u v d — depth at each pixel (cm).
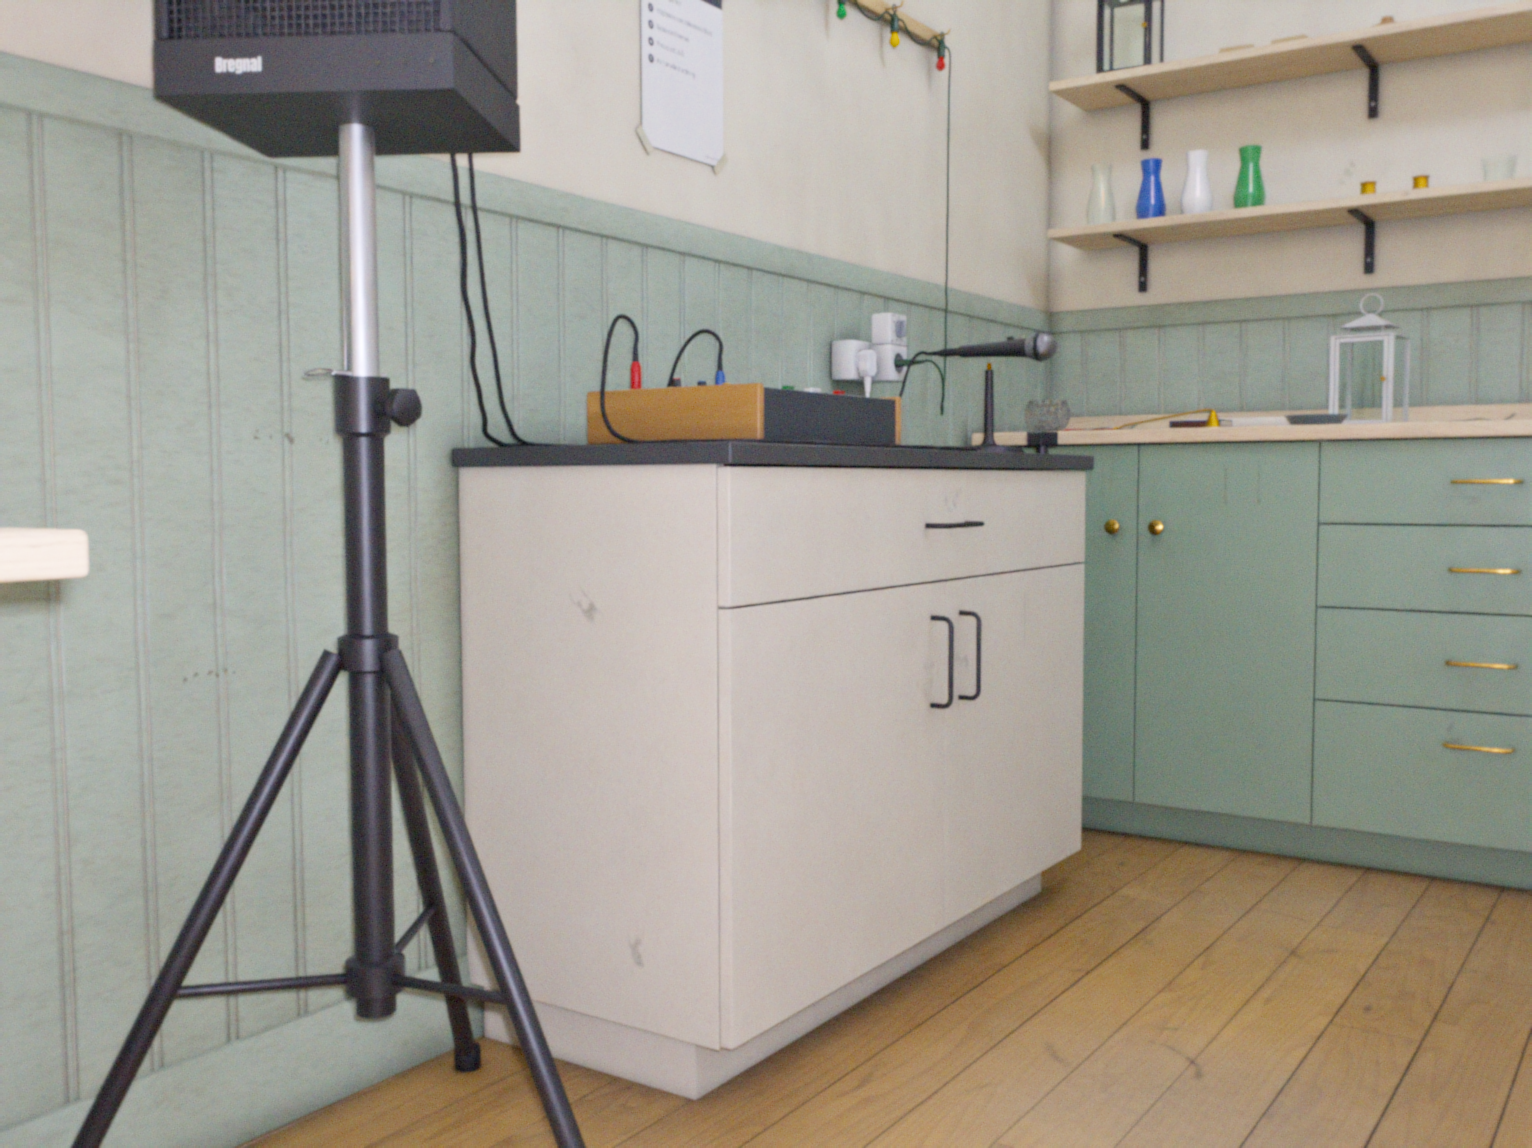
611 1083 177.5
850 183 267.2
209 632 156.6
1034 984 212.0
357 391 141.3
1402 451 261.7
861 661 188.4
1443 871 268.3
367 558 143.2
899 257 284.0
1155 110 329.9
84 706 144.9
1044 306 345.0
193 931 138.9
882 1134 163.4
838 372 262.0
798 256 251.5
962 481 211.6
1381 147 303.2
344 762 172.7
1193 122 325.2
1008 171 325.2
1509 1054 185.5
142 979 151.4
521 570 180.9
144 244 148.5
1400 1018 198.1
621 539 171.3
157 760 151.9
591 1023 181.4
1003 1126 165.3
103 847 147.2
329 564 169.8
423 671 182.8
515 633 182.1
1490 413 292.6
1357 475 266.3
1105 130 336.9
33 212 138.9
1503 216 291.0
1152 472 288.3
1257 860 280.9
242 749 160.7
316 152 152.2
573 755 177.7
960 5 302.2
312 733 168.6
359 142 140.7
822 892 182.2
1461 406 295.6
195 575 154.9
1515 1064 182.3
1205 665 284.5
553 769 179.8
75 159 142.0
